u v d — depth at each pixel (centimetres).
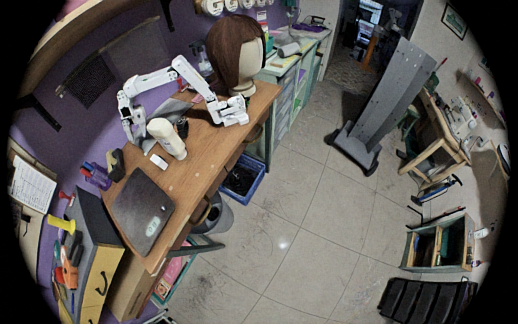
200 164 40.1
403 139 132.6
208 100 34.9
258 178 107.2
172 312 69.4
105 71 23.5
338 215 105.1
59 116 15.5
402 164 121.5
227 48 31.6
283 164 128.8
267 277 87.3
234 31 28.8
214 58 35.5
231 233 103.8
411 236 78.2
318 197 113.4
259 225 106.0
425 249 66.2
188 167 39.8
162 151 43.2
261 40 36.6
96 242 20.8
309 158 130.5
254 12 70.4
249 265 92.1
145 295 46.7
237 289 83.3
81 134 26.6
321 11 104.1
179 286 82.3
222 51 32.3
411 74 48.7
